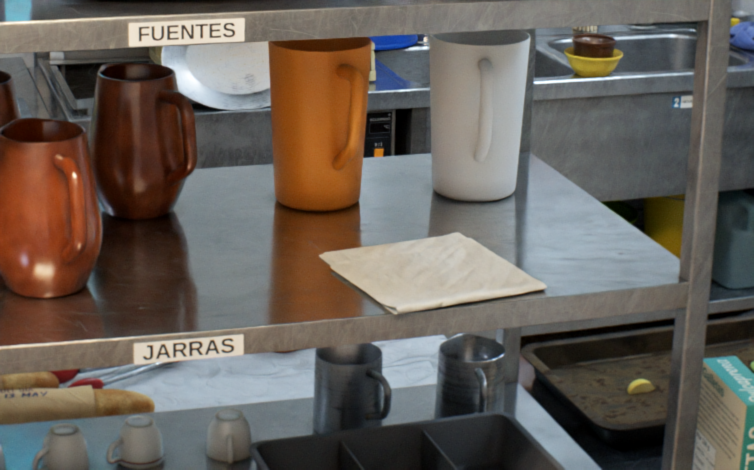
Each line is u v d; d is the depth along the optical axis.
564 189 2.145
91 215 1.744
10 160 1.713
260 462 1.977
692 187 1.808
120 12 1.603
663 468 1.892
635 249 1.927
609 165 4.559
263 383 2.557
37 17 1.576
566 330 4.633
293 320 1.708
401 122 4.448
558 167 4.516
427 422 2.092
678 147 4.608
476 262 1.869
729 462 2.045
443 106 2.075
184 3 1.649
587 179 4.549
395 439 2.079
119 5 1.635
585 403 2.381
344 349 2.252
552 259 1.893
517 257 1.898
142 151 1.965
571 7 1.711
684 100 4.581
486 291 1.769
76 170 1.679
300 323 1.703
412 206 2.071
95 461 2.116
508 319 1.770
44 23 1.564
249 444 2.141
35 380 2.465
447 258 1.880
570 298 1.785
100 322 1.689
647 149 4.582
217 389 2.531
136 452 2.096
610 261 1.887
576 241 1.952
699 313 1.834
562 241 1.952
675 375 1.859
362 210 2.054
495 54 2.037
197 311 1.726
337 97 2.006
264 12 1.621
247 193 2.110
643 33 5.038
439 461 2.030
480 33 2.164
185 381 2.556
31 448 2.144
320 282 1.814
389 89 4.321
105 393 2.399
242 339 1.683
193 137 1.948
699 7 1.753
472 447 2.113
